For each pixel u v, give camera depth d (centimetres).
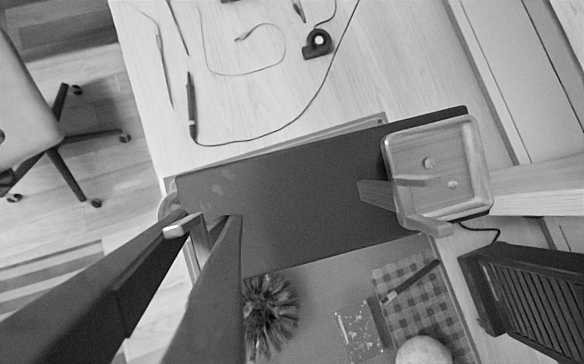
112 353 6.2
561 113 37.7
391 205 10.5
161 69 49.3
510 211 27.1
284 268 14.6
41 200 114.8
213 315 5.5
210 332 5.1
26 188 114.9
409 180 8.5
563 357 36.1
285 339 37.7
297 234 14.5
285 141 49.2
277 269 14.6
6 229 111.9
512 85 43.0
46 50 124.2
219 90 49.7
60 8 127.7
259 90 50.4
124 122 122.6
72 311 5.2
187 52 49.8
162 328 111.7
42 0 127.5
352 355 40.9
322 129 50.3
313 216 14.6
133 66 49.0
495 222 50.6
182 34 50.7
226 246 7.9
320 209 14.6
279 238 14.5
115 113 122.8
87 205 116.1
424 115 14.8
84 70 124.4
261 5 53.0
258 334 38.2
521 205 25.7
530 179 30.6
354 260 47.1
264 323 36.1
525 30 38.8
